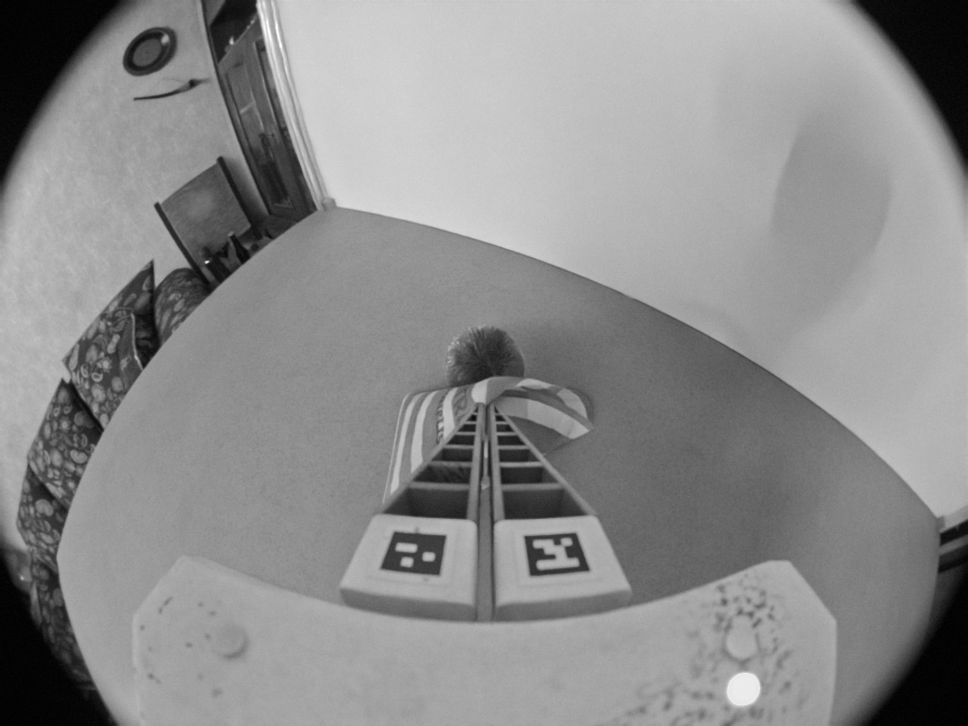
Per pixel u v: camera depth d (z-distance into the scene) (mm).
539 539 54
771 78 92
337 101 361
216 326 405
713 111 159
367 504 251
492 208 413
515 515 76
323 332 375
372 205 550
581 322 366
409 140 379
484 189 392
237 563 202
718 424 278
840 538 160
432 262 447
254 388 327
